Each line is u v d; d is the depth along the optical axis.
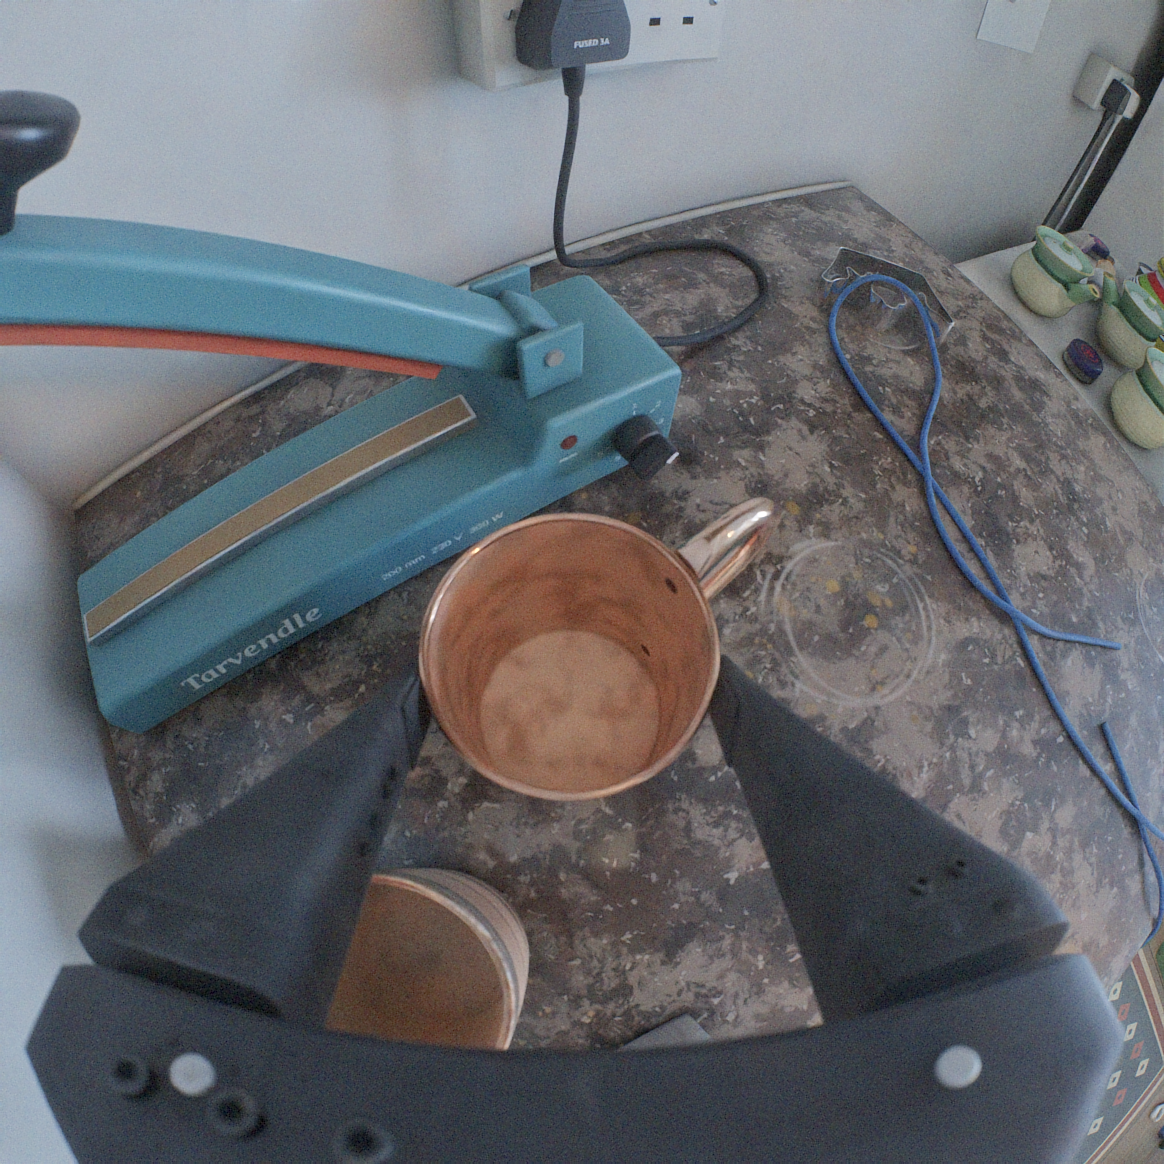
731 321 0.346
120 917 0.066
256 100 0.188
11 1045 0.086
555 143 0.301
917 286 0.363
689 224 0.398
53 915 0.147
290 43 0.172
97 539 0.292
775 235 0.397
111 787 0.239
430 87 0.231
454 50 0.217
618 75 0.272
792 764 0.118
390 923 0.214
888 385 0.338
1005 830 0.233
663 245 0.378
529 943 0.221
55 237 0.093
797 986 0.211
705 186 0.388
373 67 0.206
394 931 0.214
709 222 0.400
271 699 0.259
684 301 0.360
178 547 0.241
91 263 0.101
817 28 0.276
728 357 0.341
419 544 0.257
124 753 0.244
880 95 0.356
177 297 0.127
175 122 0.172
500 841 0.238
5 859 0.138
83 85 0.125
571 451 0.262
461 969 0.209
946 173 0.493
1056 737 0.250
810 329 0.355
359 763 0.119
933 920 0.071
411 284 0.189
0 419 0.221
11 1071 0.078
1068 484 0.315
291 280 0.148
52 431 0.255
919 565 0.289
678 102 0.307
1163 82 0.332
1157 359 0.363
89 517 0.298
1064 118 0.462
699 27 0.224
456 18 0.198
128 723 0.228
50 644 0.239
